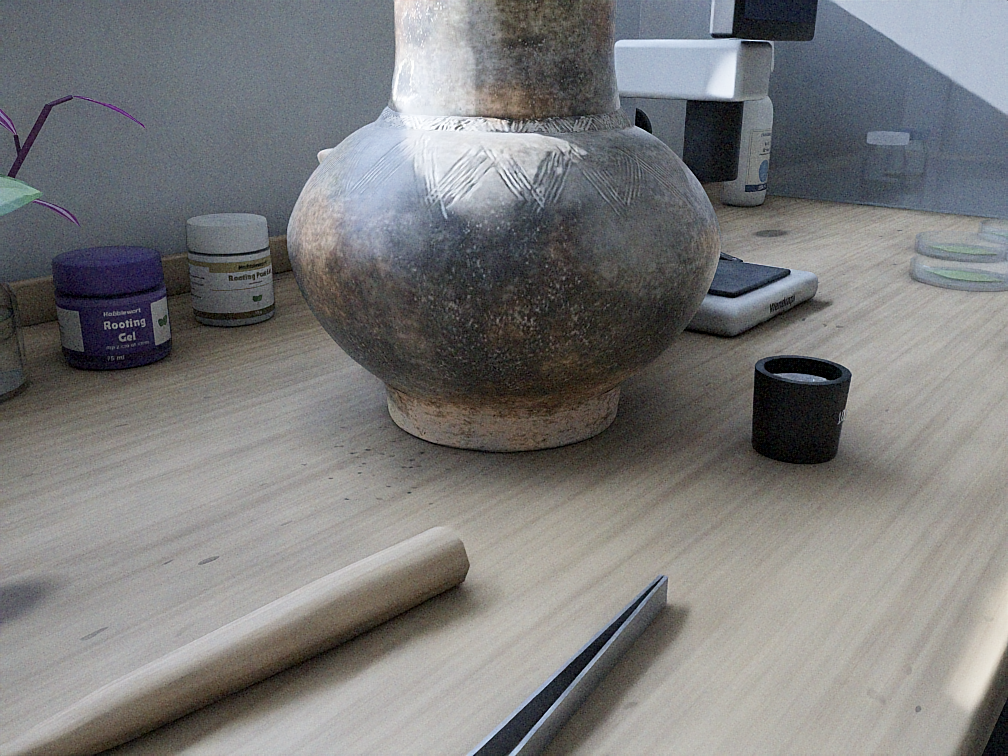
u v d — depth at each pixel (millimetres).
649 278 388
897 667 293
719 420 488
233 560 350
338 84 850
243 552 355
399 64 421
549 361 394
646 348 417
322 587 296
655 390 531
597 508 393
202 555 353
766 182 1180
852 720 269
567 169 382
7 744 239
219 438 459
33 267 669
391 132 411
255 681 279
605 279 377
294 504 393
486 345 386
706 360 584
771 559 354
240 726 264
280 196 825
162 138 726
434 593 322
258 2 767
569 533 372
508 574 342
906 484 418
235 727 264
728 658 296
